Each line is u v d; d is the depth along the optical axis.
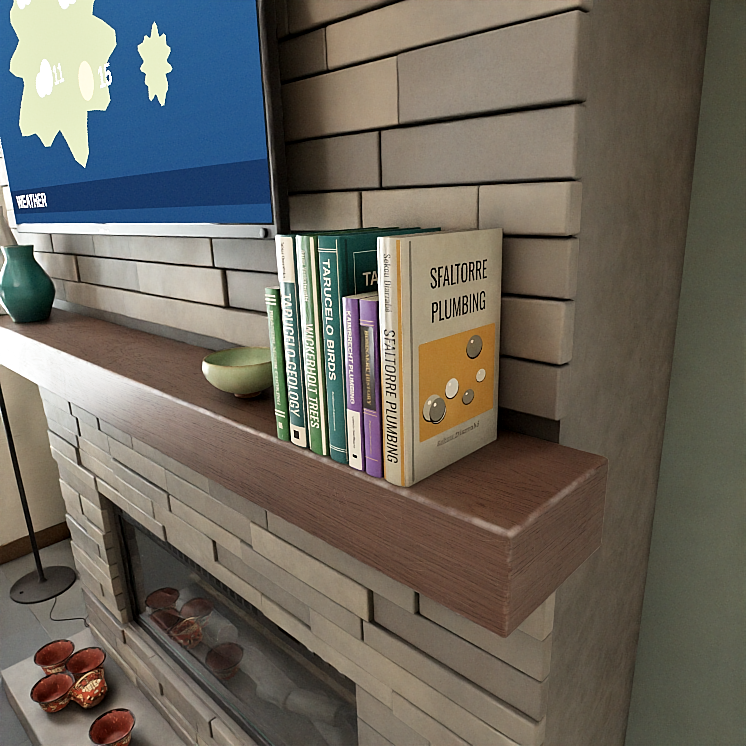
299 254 0.599
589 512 0.607
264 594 1.200
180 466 1.321
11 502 2.902
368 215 0.753
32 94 1.224
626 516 0.885
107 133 1.027
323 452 0.648
